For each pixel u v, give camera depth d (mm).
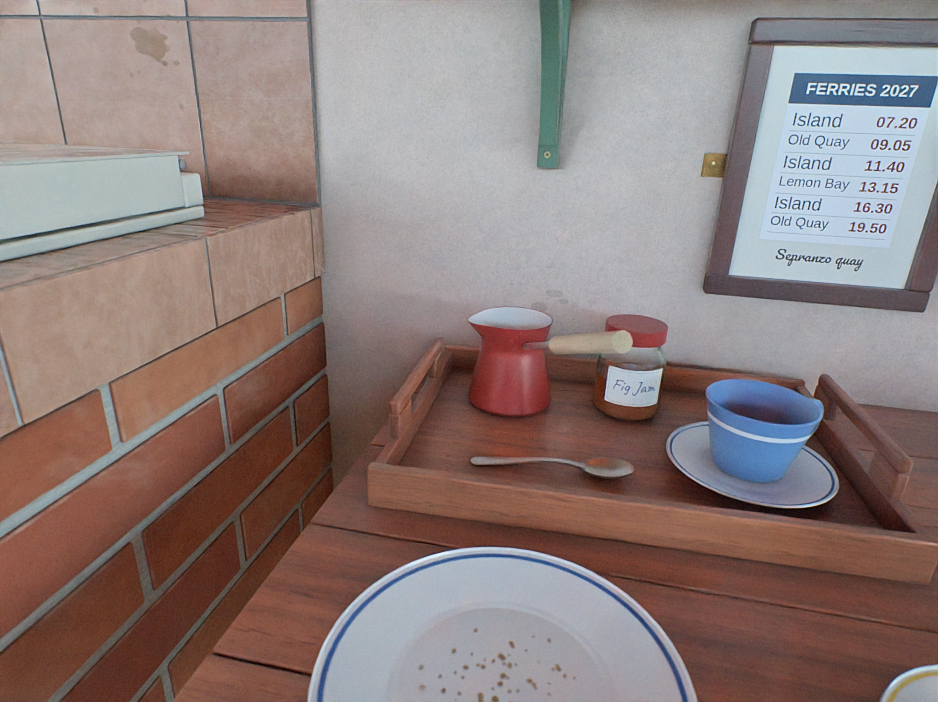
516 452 528
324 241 748
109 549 462
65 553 417
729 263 638
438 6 627
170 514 525
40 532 395
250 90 691
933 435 609
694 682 325
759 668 335
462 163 679
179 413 526
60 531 411
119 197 504
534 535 436
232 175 733
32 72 741
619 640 336
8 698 387
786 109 585
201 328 528
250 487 651
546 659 327
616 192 655
